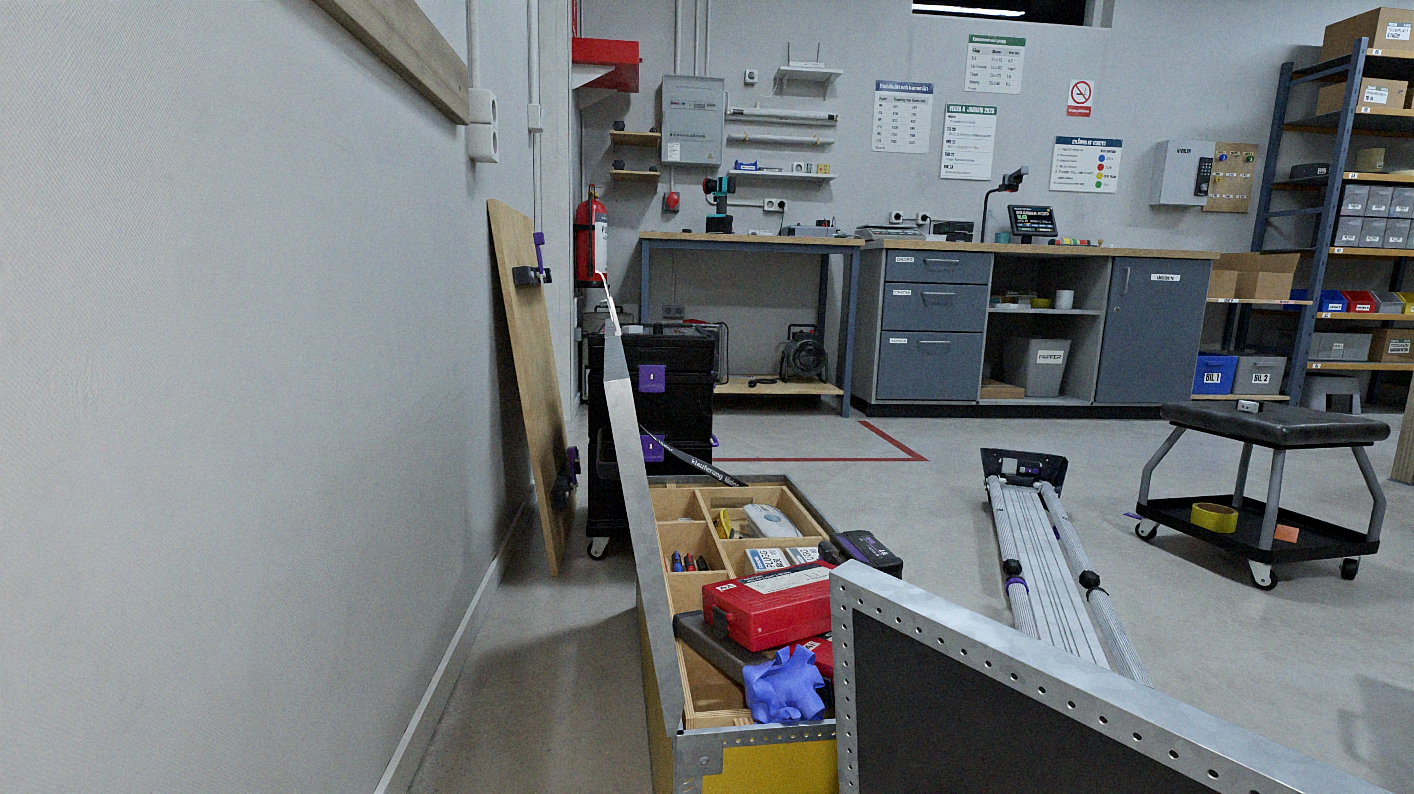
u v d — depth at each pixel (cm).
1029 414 353.5
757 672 62.8
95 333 37.9
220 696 49.7
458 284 115.0
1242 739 25.1
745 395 394.3
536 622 131.4
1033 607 128.3
